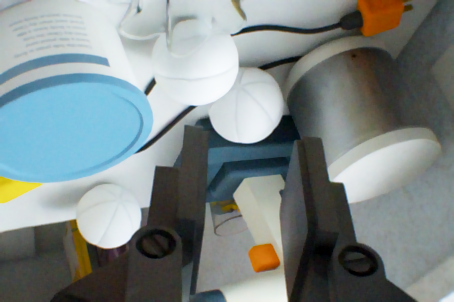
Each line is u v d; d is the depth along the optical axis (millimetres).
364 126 517
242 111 522
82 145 452
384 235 727
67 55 402
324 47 557
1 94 392
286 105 647
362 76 537
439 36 606
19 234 1517
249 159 636
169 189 168
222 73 463
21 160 445
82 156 464
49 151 446
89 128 436
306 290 158
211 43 455
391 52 622
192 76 456
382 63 551
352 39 557
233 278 1180
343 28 535
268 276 583
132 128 453
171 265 141
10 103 385
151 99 565
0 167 441
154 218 159
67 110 411
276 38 545
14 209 659
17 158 441
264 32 533
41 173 467
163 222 159
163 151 650
